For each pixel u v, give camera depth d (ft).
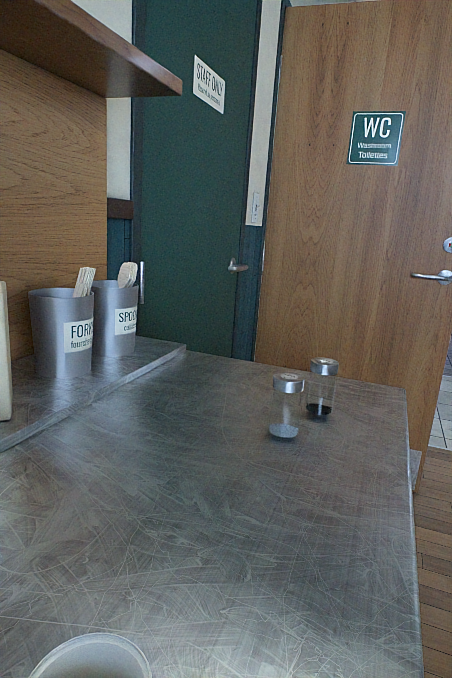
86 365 2.183
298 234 6.335
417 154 5.639
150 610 0.953
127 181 3.087
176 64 3.447
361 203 5.979
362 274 6.180
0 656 0.832
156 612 0.949
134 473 1.458
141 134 3.119
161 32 3.186
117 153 2.932
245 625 0.934
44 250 2.381
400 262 5.989
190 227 4.127
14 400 1.829
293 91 5.935
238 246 5.484
